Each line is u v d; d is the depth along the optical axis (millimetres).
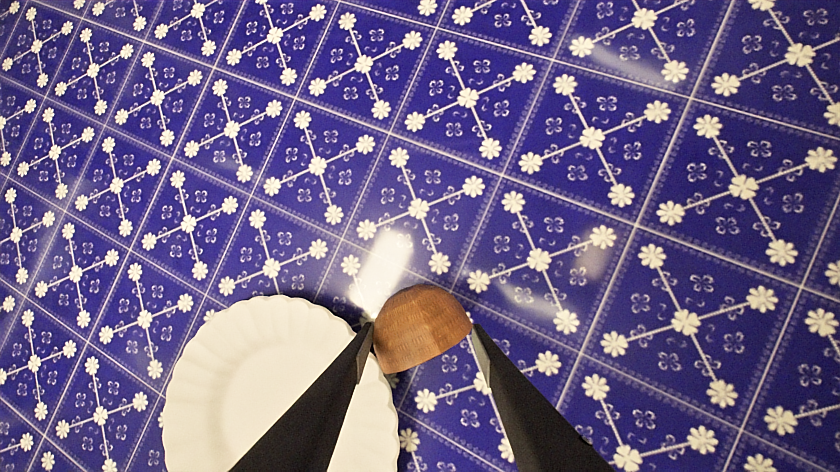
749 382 155
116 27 266
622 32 184
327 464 87
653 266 168
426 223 195
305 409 91
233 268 219
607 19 187
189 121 240
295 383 193
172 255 230
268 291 212
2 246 266
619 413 164
